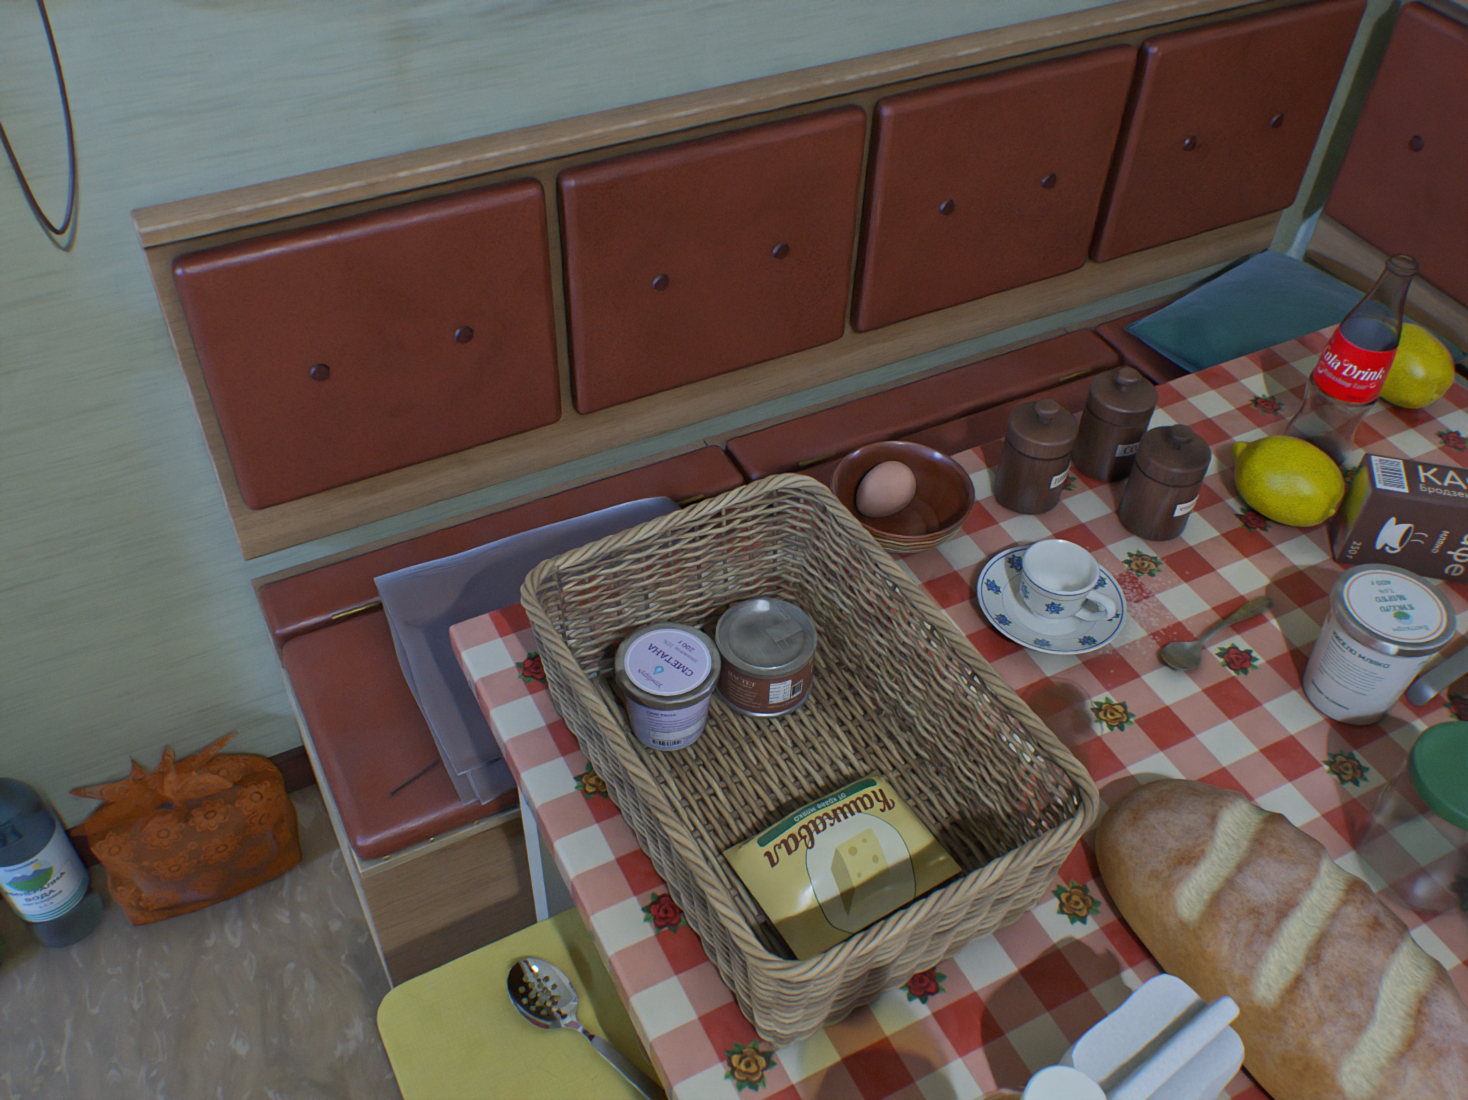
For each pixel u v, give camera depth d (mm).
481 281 1362
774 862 874
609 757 871
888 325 1695
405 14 1217
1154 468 1102
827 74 1422
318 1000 1612
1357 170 1844
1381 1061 754
